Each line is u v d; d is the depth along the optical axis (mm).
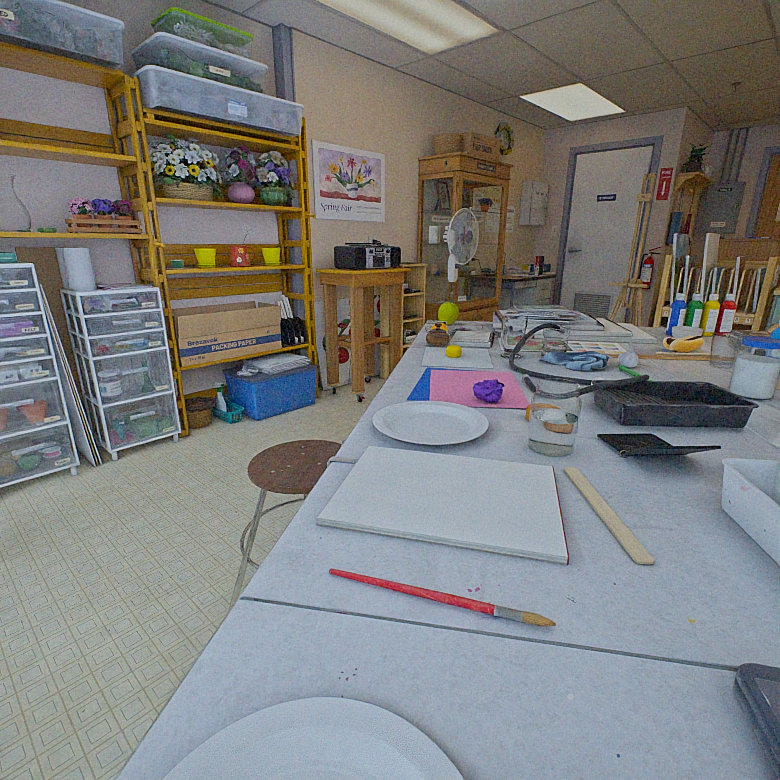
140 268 2498
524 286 4616
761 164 5112
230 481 2151
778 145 4994
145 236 2266
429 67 3420
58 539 1726
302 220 2911
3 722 1069
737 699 365
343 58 3119
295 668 390
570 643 418
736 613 451
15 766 979
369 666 392
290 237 3135
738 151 5226
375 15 2648
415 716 351
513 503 620
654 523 595
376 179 3546
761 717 331
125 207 2186
